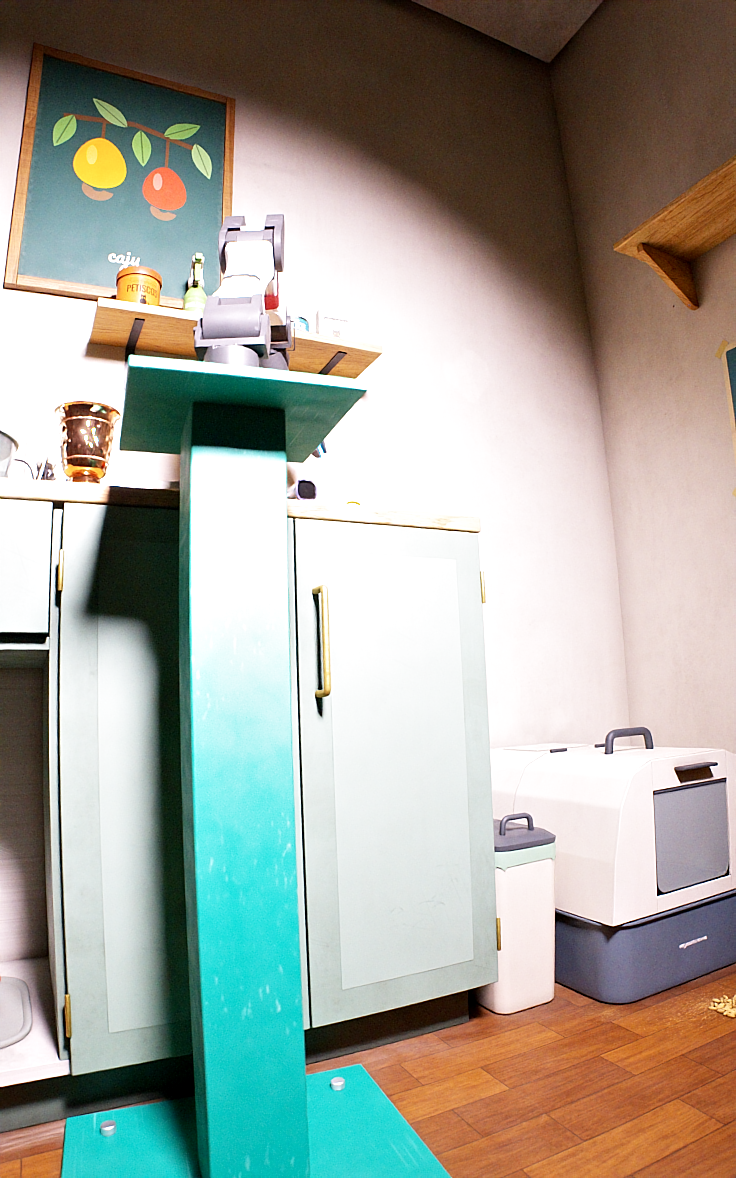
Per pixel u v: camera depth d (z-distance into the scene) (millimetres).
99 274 1356
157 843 851
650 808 1119
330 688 941
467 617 1096
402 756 1014
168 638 895
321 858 940
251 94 1589
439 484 1653
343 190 1662
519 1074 889
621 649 1832
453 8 1858
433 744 1038
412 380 1664
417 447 1641
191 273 1374
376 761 995
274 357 1262
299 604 980
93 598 862
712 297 1580
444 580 1087
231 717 695
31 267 1297
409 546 1069
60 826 822
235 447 736
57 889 809
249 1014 657
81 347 1335
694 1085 821
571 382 1896
